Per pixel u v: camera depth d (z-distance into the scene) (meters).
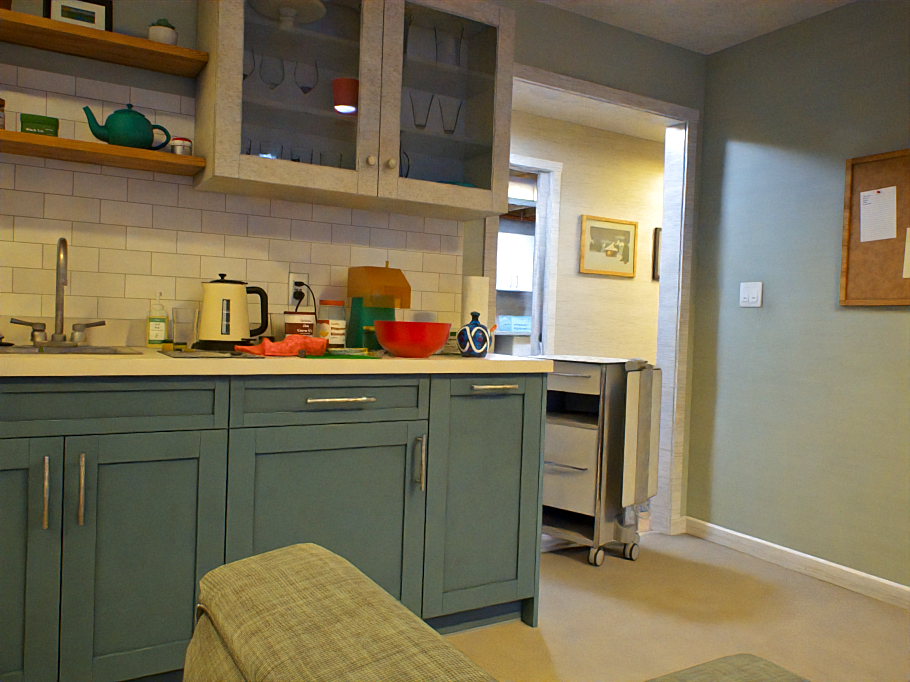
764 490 3.300
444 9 2.503
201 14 2.334
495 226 3.009
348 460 2.101
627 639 2.398
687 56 3.566
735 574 3.074
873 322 2.892
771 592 2.878
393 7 2.404
